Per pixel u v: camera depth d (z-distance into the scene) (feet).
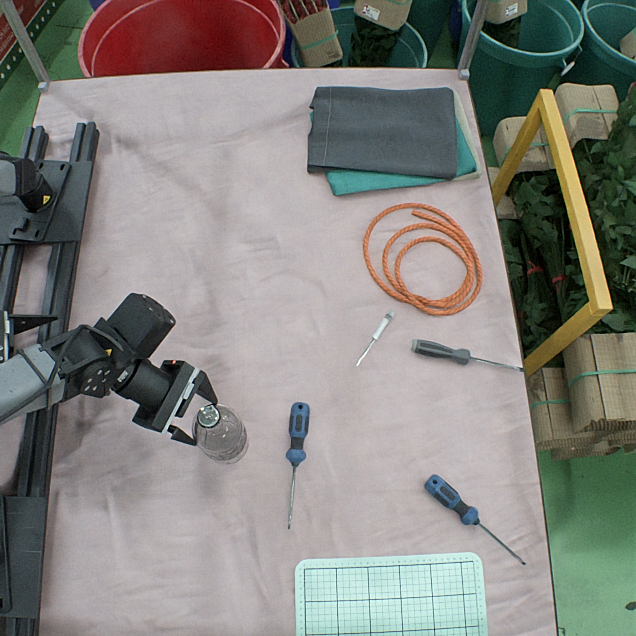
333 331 3.329
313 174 3.750
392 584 2.798
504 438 3.085
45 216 3.427
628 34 6.360
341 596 2.779
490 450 3.061
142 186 3.724
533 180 4.710
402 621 2.728
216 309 3.385
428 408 3.154
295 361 3.261
